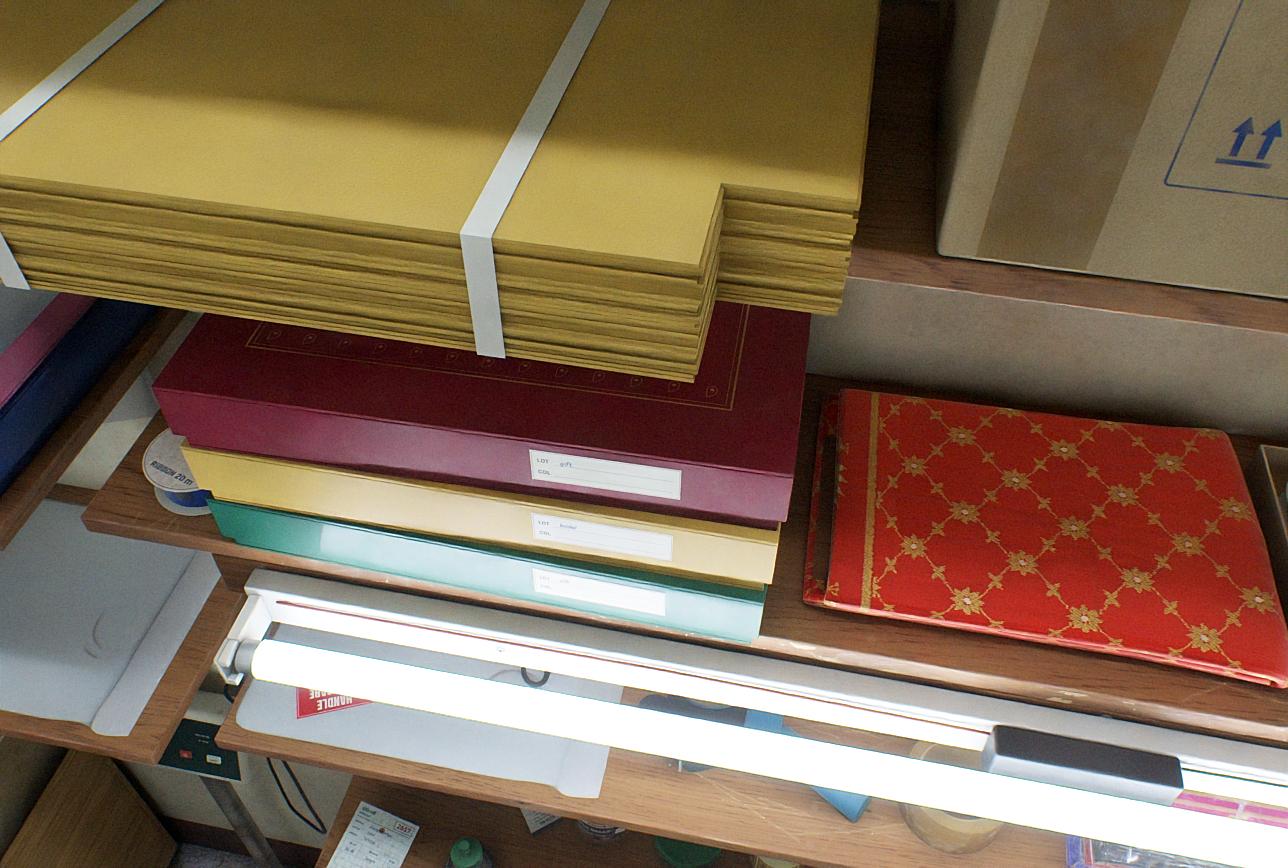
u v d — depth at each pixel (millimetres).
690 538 645
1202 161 422
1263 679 686
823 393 887
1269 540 775
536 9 513
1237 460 797
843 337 870
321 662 738
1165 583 718
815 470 807
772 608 738
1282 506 802
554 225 390
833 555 730
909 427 816
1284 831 668
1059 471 787
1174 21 386
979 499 767
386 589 774
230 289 431
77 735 1040
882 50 615
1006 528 748
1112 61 401
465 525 681
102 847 1842
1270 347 797
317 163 417
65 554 1191
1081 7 389
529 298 403
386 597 767
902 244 485
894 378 891
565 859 1359
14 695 1069
